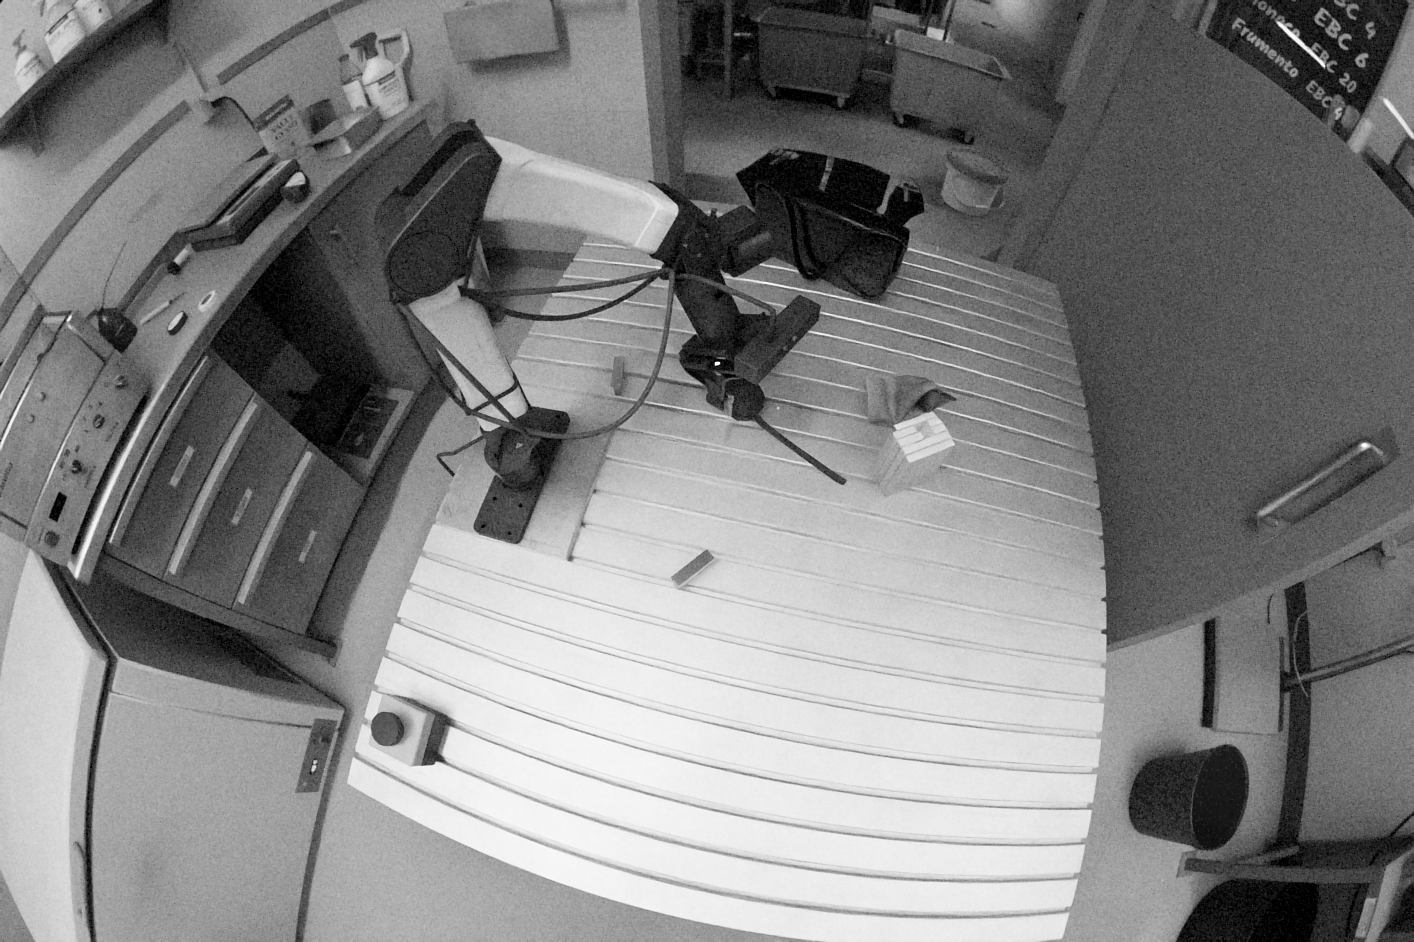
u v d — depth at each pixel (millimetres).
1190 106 463
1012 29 4866
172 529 648
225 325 1038
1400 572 629
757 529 644
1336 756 719
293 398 1407
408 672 561
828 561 624
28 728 282
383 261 290
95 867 268
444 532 641
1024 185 2294
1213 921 687
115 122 382
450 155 300
